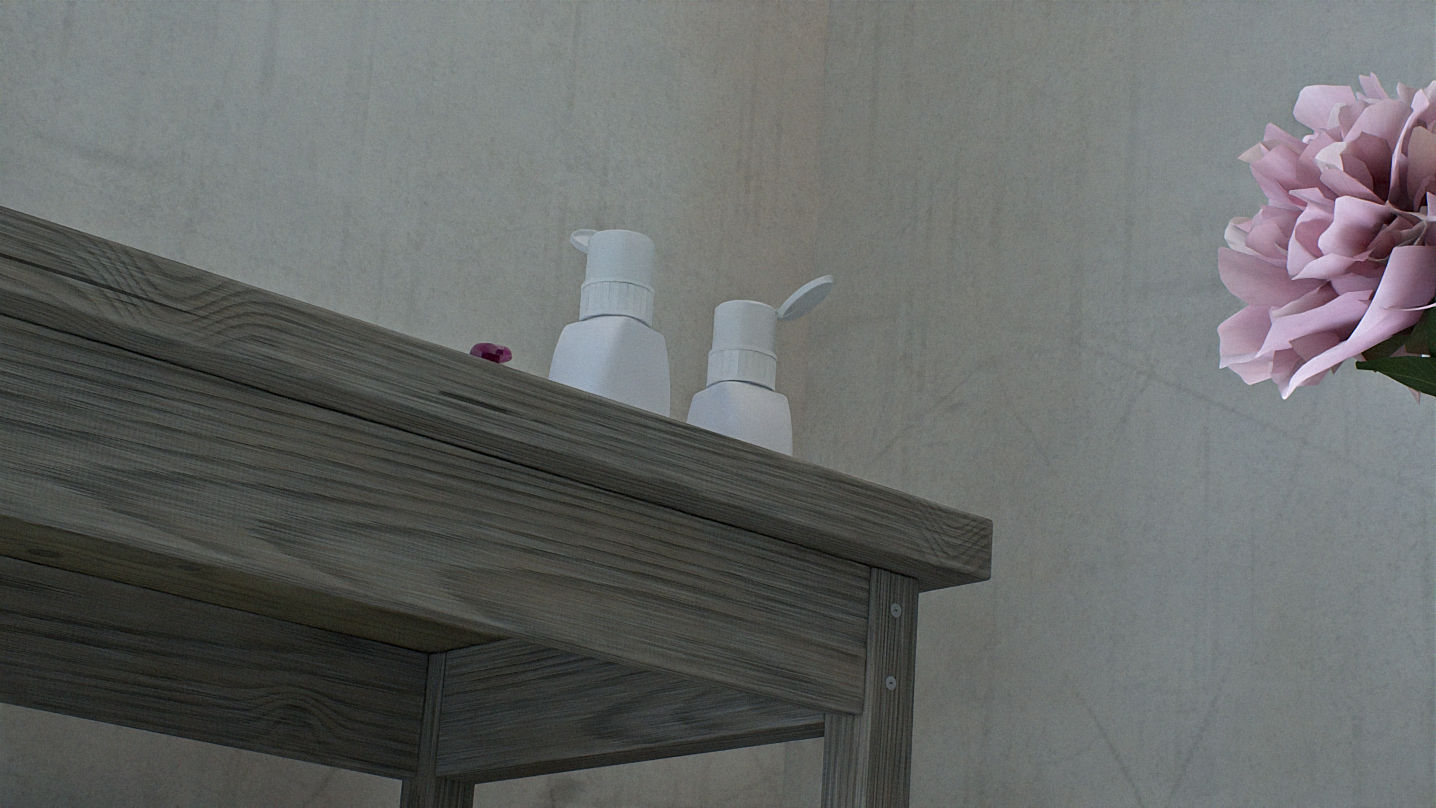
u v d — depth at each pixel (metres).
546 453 1.443
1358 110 0.808
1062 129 2.206
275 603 1.826
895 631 1.624
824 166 2.419
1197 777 1.940
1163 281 2.083
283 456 1.364
